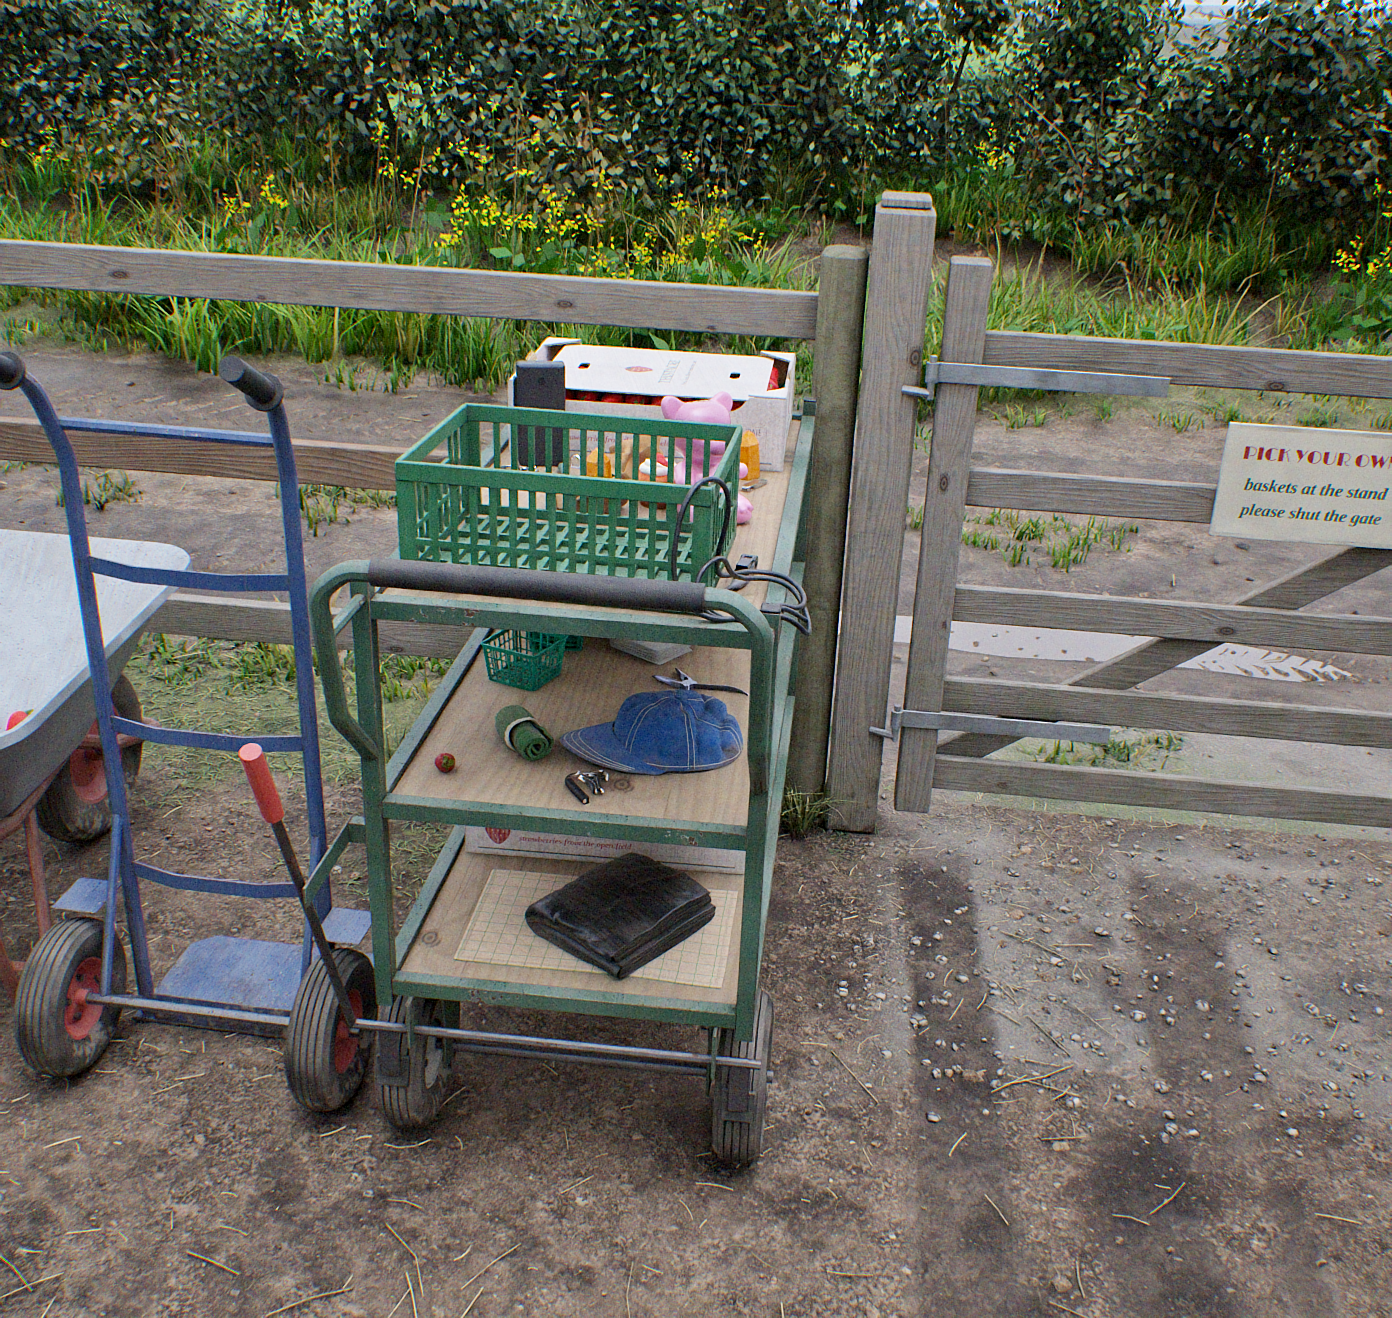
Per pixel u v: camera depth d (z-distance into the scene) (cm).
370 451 307.4
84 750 299.5
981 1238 219.1
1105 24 925.5
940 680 304.4
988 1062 255.7
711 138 937.8
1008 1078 251.8
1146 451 611.1
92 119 949.7
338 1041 235.2
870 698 309.1
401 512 188.9
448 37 968.3
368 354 679.1
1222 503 285.0
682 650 250.3
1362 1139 241.6
